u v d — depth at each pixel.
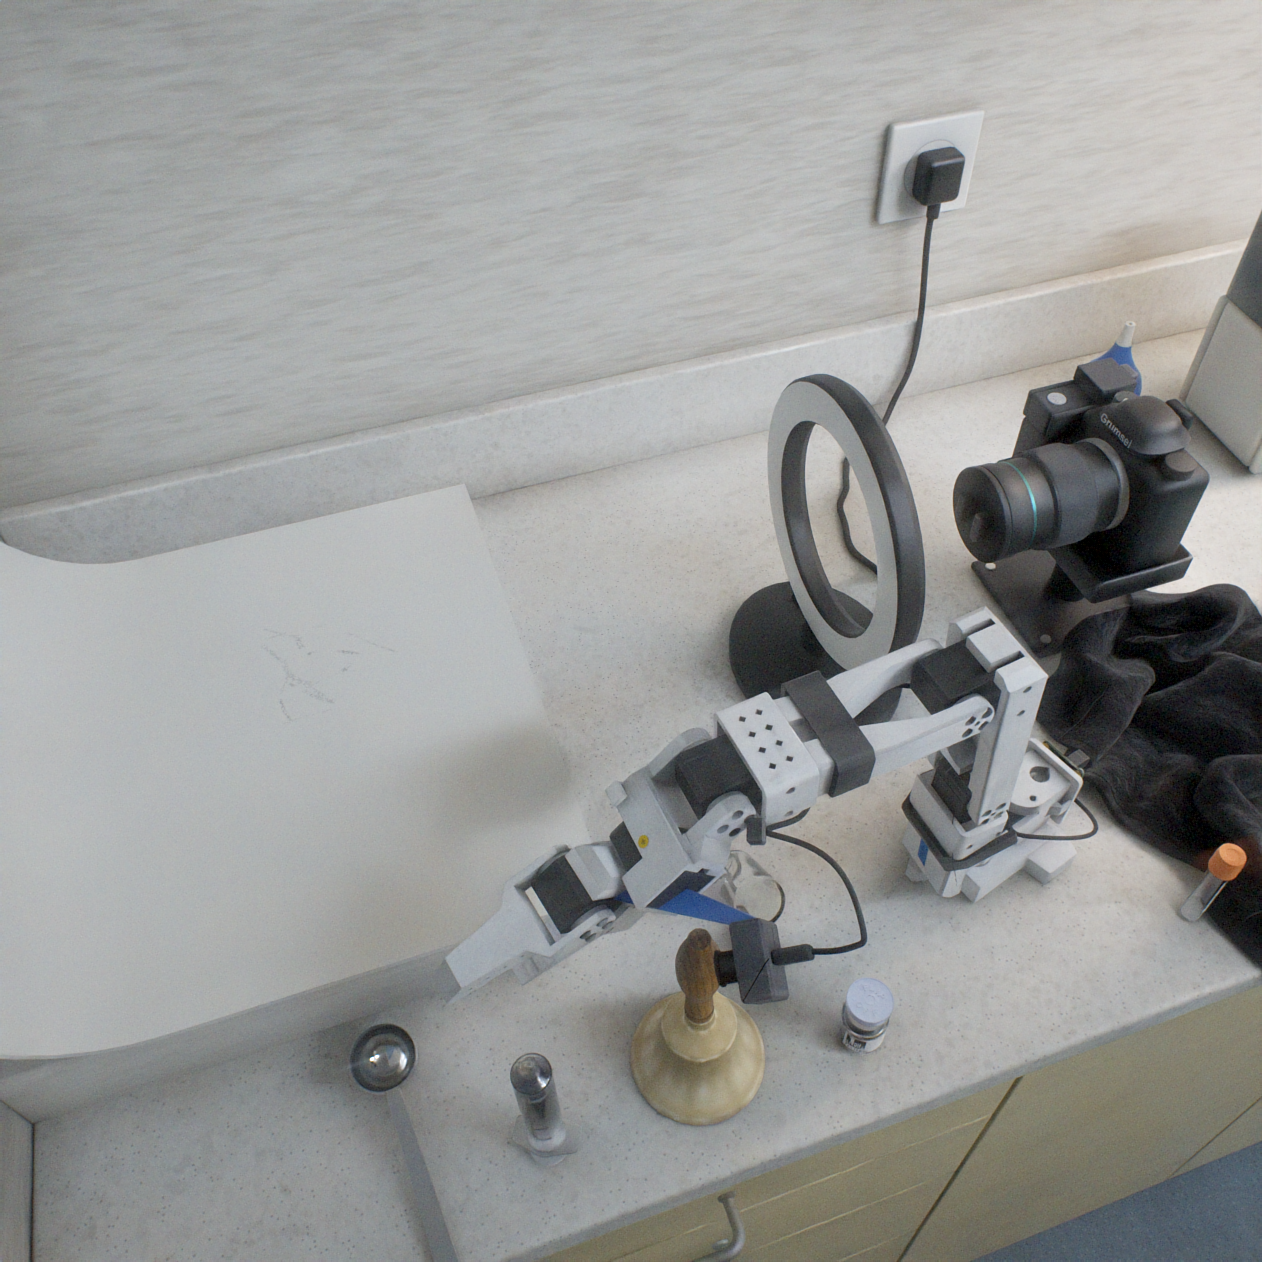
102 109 0.709
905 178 0.932
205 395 0.875
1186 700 0.817
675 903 0.528
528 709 0.736
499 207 0.843
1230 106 1.000
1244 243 1.116
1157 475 0.764
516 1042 0.694
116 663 0.764
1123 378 0.819
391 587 0.810
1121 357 1.031
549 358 0.956
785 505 0.840
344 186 0.794
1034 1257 1.418
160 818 0.685
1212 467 1.034
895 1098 0.669
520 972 0.591
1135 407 0.778
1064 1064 0.763
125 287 0.795
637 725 0.851
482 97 0.781
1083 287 1.076
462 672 0.757
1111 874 0.764
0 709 0.693
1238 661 0.814
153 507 0.912
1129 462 0.779
